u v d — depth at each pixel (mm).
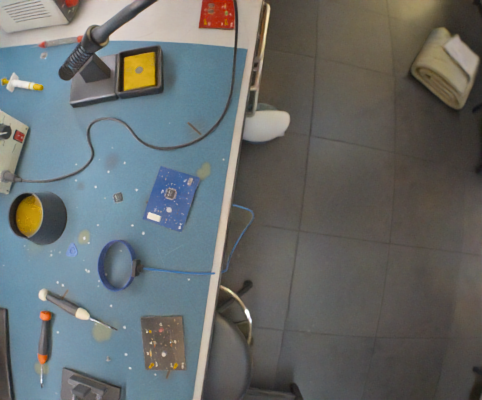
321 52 1422
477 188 1327
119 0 466
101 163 423
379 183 1332
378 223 1308
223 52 445
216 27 449
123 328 392
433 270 1276
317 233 1305
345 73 1406
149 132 428
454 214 1311
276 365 1230
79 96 416
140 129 429
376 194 1326
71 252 404
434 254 1286
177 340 386
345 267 1284
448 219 1308
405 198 1322
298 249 1296
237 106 432
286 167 1343
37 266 403
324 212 1316
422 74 1343
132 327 392
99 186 418
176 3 462
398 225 1306
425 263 1282
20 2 373
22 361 383
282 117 1199
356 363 1226
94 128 430
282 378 1222
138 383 381
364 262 1286
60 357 385
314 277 1280
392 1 1481
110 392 370
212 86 437
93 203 415
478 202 1318
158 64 420
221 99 434
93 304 396
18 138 401
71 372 374
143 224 411
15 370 380
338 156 1349
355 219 1311
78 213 413
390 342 1236
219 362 648
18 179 389
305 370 1225
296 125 1369
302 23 1447
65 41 451
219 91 436
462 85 1232
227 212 414
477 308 1245
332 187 1331
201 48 446
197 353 387
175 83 438
